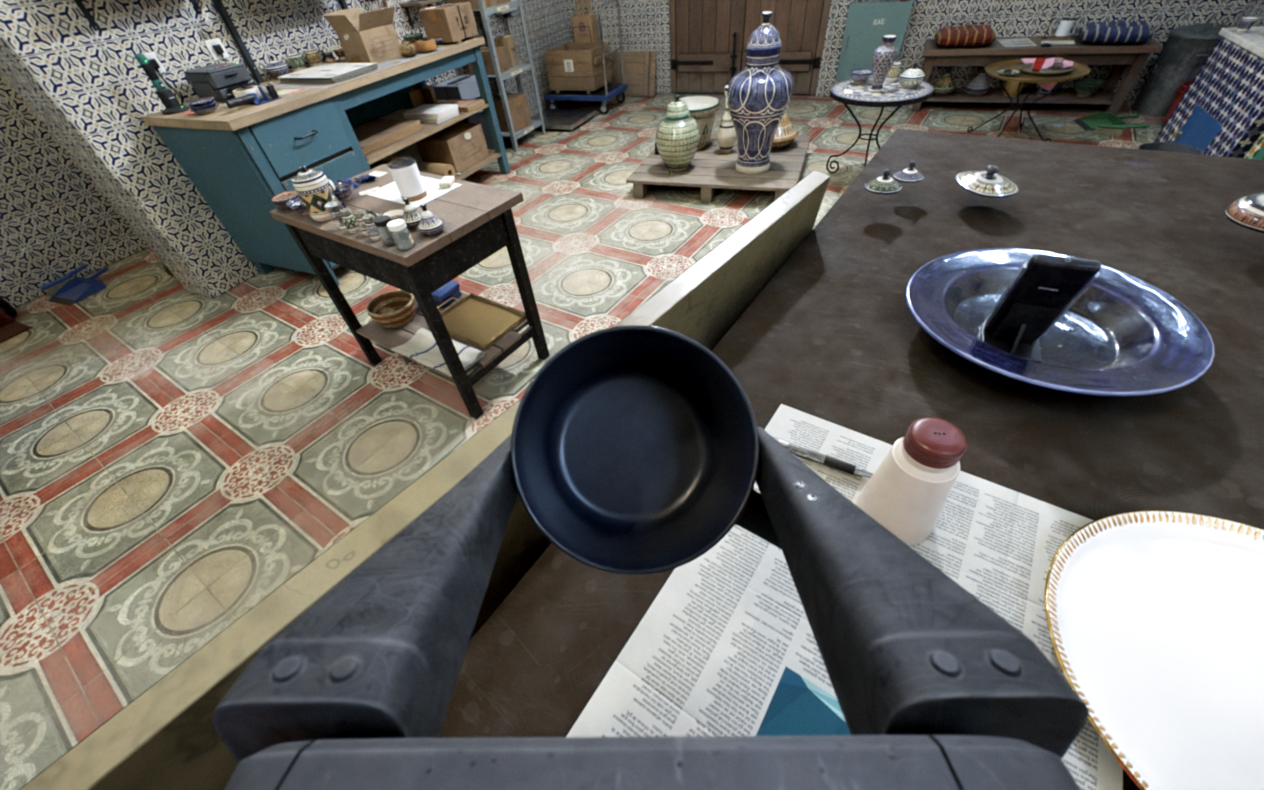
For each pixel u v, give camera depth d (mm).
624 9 4804
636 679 350
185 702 286
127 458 1925
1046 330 520
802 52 4439
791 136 3289
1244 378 499
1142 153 903
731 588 391
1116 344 530
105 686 1304
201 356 2395
